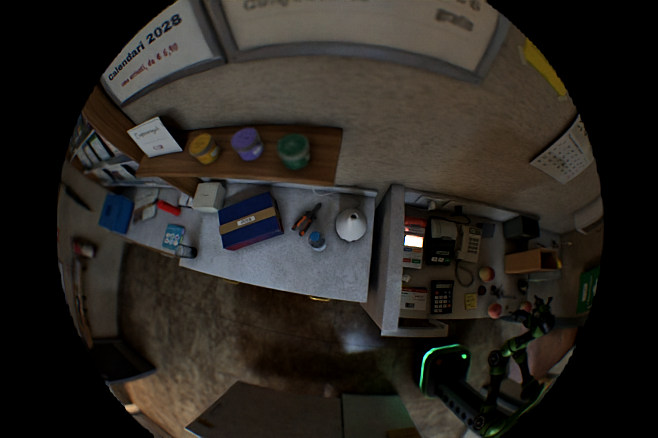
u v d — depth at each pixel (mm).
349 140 517
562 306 611
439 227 723
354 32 217
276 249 780
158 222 968
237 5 148
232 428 635
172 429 930
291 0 157
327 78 328
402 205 695
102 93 170
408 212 854
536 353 1153
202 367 1351
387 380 1318
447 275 762
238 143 396
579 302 370
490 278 680
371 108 391
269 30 216
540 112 210
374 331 1457
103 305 1142
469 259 759
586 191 274
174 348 1392
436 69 246
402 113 387
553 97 137
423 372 1162
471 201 715
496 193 615
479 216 829
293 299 1555
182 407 1148
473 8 85
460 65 221
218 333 1464
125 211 927
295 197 848
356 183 772
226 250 784
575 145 175
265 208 742
